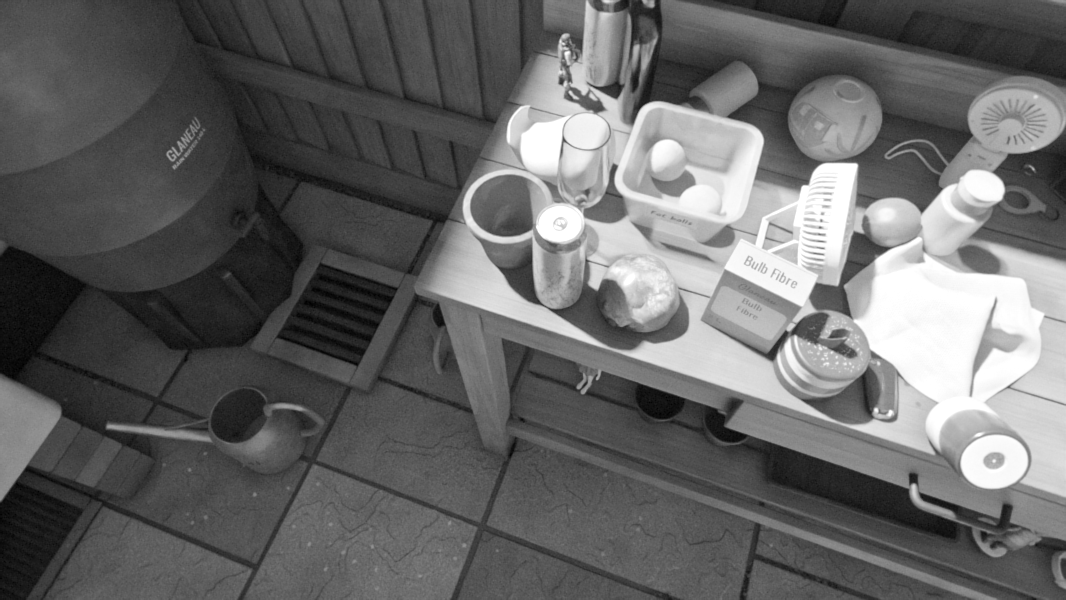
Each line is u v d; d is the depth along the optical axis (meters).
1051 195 0.913
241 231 1.396
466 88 1.451
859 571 1.490
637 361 0.819
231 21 1.533
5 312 1.652
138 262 1.336
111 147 1.103
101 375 1.738
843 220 0.738
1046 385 0.788
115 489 1.519
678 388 0.895
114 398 1.708
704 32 0.974
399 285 1.804
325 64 1.559
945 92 0.921
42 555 1.539
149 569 1.516
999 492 0.777
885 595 1.467
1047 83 0.756
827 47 0.925
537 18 1.225
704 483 1.585
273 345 1.725
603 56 0.959
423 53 1.402
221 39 1.622
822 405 0.781
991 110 0.799
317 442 1.647
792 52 0.951
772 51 0.961
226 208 1.413
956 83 0.904
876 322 0.823
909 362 0.801
